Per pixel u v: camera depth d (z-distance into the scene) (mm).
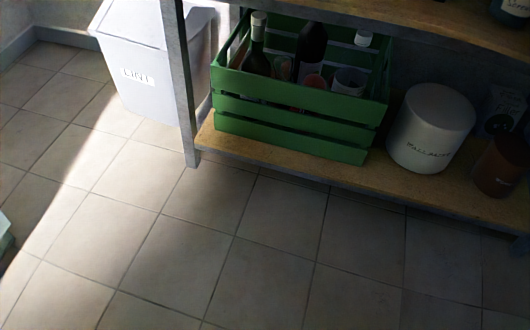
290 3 569
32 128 1066
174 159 1009
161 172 978
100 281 779
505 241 875
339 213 914
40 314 722
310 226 886
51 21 1298
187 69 754
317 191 956
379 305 766
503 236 883
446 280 807
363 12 542
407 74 1027
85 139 1045
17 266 787
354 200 944
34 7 1269
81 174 963
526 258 839
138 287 775
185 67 741
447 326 737
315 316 749
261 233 868
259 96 789
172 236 855
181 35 687
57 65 1270
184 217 889
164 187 946
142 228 866
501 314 747
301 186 966
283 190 954
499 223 774
